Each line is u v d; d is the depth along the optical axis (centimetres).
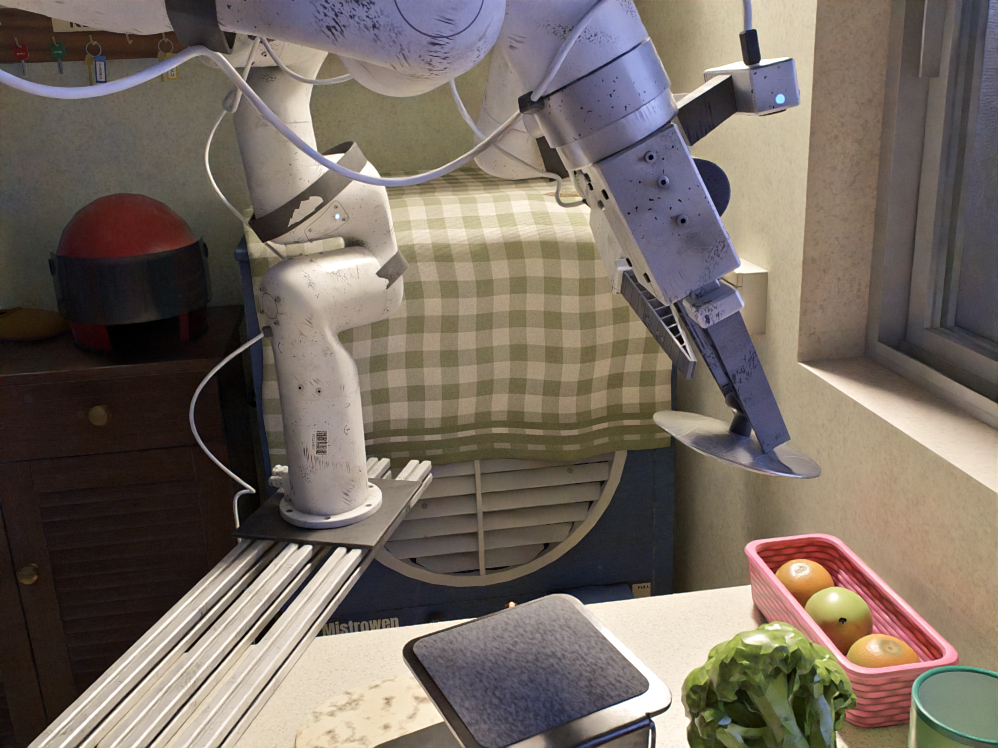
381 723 87.7
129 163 179.4
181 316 162.1
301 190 109.0
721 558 149.7
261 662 93.4
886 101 109.1
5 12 167.9
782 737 72.4
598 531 155.1
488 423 145.4
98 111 176.0
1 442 154.5
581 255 139.2
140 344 163.5
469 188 153.0
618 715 65.4
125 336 168.7
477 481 148.3
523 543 153.0
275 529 117.4
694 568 163.0
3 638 164.4
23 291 183.2
